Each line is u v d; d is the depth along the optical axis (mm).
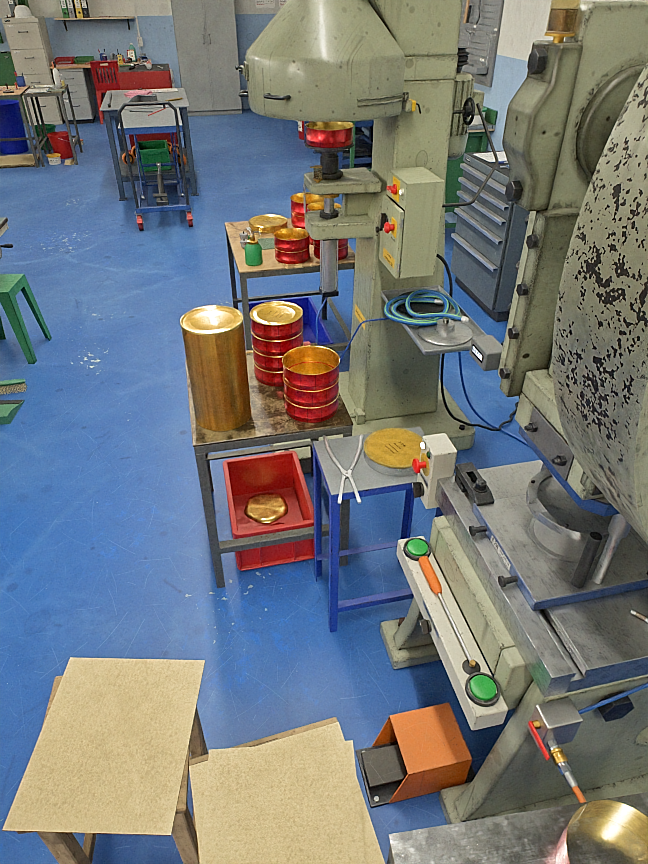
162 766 1149
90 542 2325
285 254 2835
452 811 1522
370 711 1783
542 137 965
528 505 1287
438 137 2108
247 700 1812
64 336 3672
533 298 1117
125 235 5118
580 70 933
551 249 1064
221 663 1911
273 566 2225
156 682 1287
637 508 550
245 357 1740
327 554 2112
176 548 2298
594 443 575
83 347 3561
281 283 4292
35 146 6974
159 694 1265
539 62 925
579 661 1138
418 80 1990
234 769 1141
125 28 9059
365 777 1628
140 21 9049
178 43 8938
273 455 2426
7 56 8630
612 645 1163
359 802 1097
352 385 2888
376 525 2389
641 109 445
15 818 1079
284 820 1072
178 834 1188
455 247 4107
